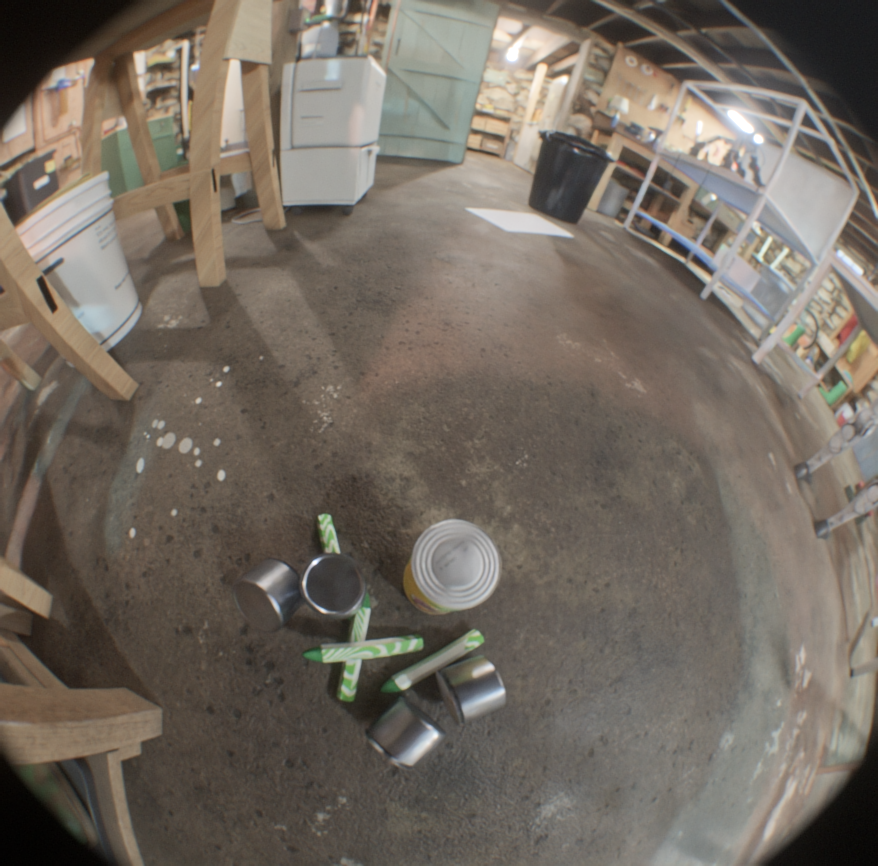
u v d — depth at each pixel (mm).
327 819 146
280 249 701
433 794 185
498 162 3506
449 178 1663
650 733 227
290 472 366
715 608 336
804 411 1041
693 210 2290
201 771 140
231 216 872
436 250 800
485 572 242
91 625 183
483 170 2339
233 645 241
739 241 955
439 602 223
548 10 739
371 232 826
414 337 547
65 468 272
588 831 143
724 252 1339
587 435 487
